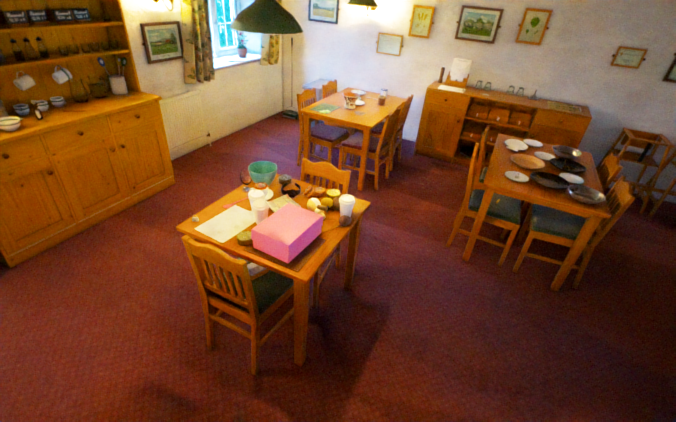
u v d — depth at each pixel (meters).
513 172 2.704
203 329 2.225
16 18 2.389
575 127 3.788
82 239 2.855
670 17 3.416
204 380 1.950
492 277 2.817
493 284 2.750
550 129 3.901
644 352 2.314
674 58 3.533
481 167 3.518
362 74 5.017
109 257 2.704
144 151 3.241
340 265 2.812
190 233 1.844
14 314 2.221
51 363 1.970
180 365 2.014
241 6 4.811
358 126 3.480
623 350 2.315
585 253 2.620
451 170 4.419
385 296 2.568
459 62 4.353
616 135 4.046
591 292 2.753
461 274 2.821
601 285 2.829
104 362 1.997
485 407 1.934
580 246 2.493
